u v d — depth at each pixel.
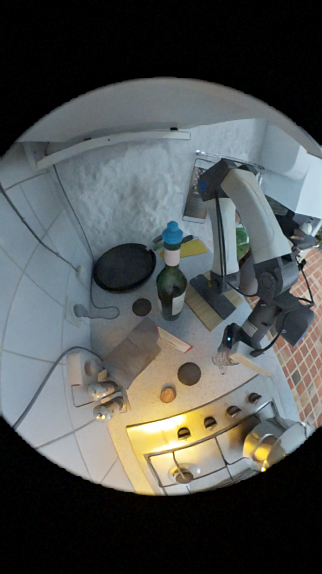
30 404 0.081
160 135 0.220
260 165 0.390
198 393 0.297
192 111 0.102
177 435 0.214
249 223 0.194
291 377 0.852
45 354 0.174
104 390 0.210
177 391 0.304
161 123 0.178
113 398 0.278
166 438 0.214
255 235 0.189
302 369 0.865
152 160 0.344
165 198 0.485
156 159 0.342
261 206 0.163
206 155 0.331
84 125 0.104
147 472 0.139
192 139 0.296
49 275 0.256
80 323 0.348
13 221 0.135
